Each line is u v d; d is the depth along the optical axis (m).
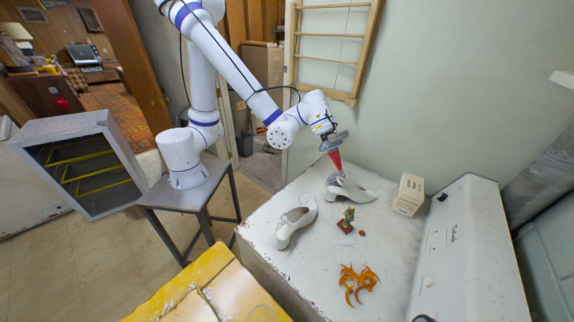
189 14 0.529
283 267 0.527
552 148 0.492
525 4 0.481
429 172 0.807
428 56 0.647
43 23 4.452
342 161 0.988
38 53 4.573
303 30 0.904
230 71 0.591
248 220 0.654
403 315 0.446
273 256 0.552
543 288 0.453
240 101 2.809
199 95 0.839
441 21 0.591
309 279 0.504
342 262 0.545
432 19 0.602
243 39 3.014
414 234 0.633
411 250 0.584
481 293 0.342
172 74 1.773
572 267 0.417
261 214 0.678
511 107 0.572
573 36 0.457
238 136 2.589
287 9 0.900
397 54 0.702
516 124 0.581
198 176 0.946
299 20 0.878
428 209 0.727
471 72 0.596
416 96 0.720
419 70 0.680
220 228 1.612
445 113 0.684
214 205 1.823
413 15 0.627
